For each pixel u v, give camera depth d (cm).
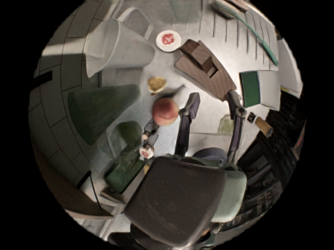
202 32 16.3
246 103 20.3
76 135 18.0
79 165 17.9
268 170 53.0
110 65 23.9
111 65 24.3
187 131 7.5
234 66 18.2
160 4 12.7
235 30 11.9
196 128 29.9
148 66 25.0
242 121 5.1
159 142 36.9
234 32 12.5
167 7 13.3
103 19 10.1
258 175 61.9
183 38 18.8
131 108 33.1
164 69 24.4
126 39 21.6
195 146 31.5
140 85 28.3
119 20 14.6
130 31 19.9
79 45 9.5
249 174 128.2
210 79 17.7
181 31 17.7
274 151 40.8
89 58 15.6
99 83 23.9
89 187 21.0
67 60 8.3
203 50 12.3
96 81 22.6
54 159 6.8
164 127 32.9
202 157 27.7
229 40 14.8
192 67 16.8
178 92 26.4
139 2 12.1
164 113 21.9
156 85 24.7
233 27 11.6
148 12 15.2
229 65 18.6
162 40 16.7
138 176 110.8
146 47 22.2
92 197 20.3
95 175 26.7
